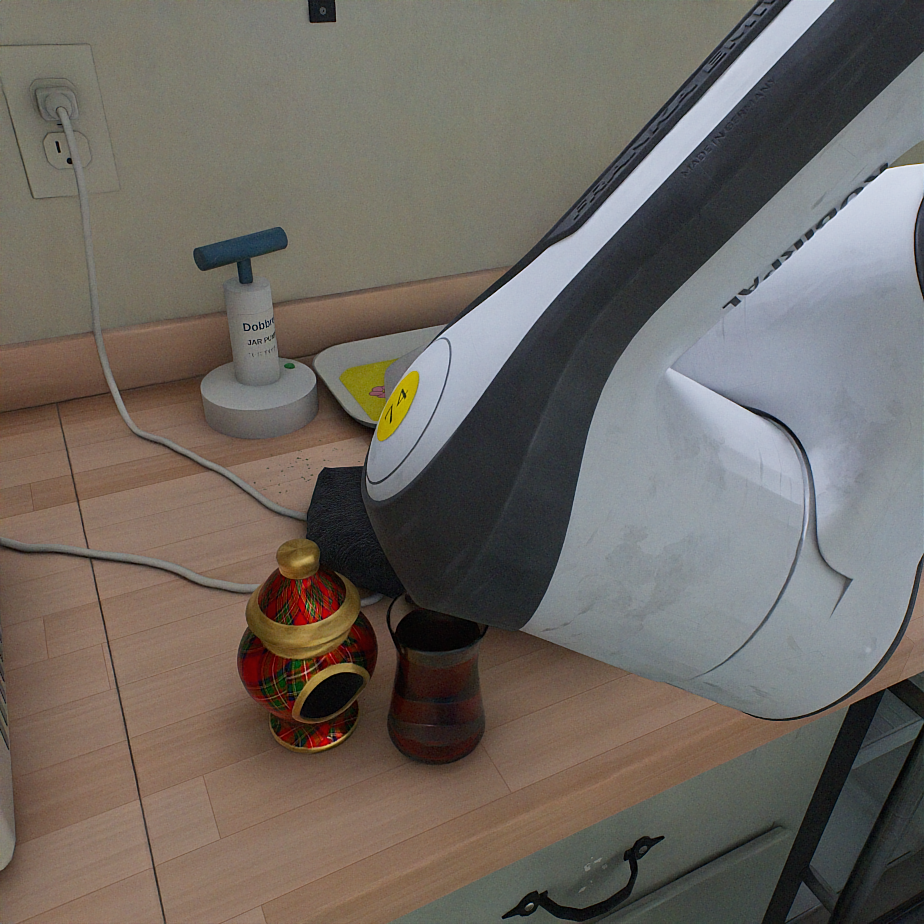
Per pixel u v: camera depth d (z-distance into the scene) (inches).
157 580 23.34
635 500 8.76
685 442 9.13
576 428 8.31
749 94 7.33
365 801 17.79
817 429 10.02
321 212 32.71
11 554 24.12
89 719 19.40
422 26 30.89
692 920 27.12
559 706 20.00
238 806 17.63
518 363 8.36
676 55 36.29
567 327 8.12
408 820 17.45
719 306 7.96
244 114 29.67
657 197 7.74
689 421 9.31
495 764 18.62
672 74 36.67
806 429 10.20
